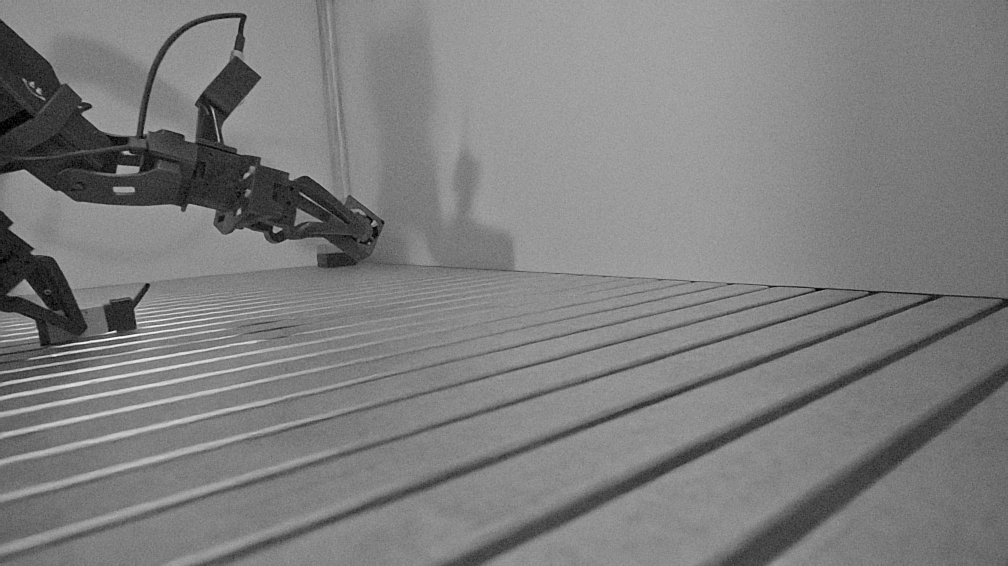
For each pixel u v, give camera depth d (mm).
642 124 688
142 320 627
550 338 411
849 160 511
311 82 1383
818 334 363
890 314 425
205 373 364
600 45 726
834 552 139
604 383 288
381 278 943
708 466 190
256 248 1326
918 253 478
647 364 318
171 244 1224
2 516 187
